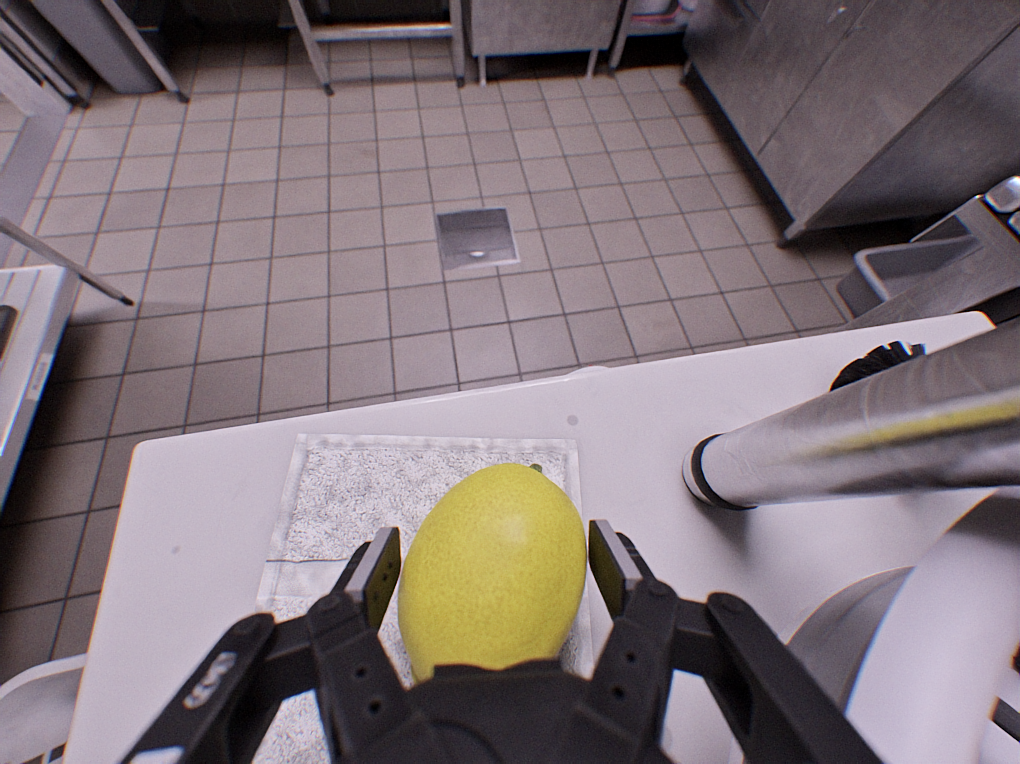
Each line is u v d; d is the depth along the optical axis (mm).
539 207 1463
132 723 161
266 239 1338
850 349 253
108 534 938
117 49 1475
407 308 1247
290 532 189
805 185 1236
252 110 1618
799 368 245
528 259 1355
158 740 68
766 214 1501
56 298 982
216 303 1222
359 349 1177
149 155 1481
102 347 1141
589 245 1395
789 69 1234
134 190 1402
